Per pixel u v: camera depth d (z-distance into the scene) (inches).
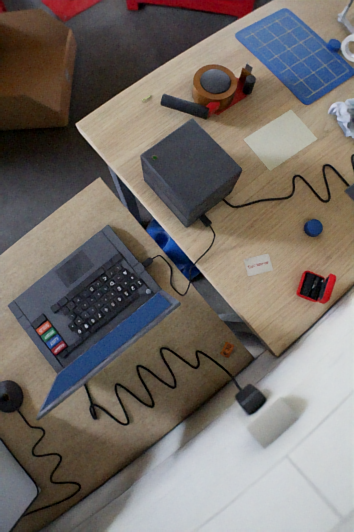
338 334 22.31
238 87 31.56
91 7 75.59
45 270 33.03
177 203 25.43
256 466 15.50
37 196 66.52
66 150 68.36
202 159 24.81
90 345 30.99
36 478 29.45
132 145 30.39
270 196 29.69
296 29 33.14
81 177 67.32
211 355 31.81
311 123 31.10
